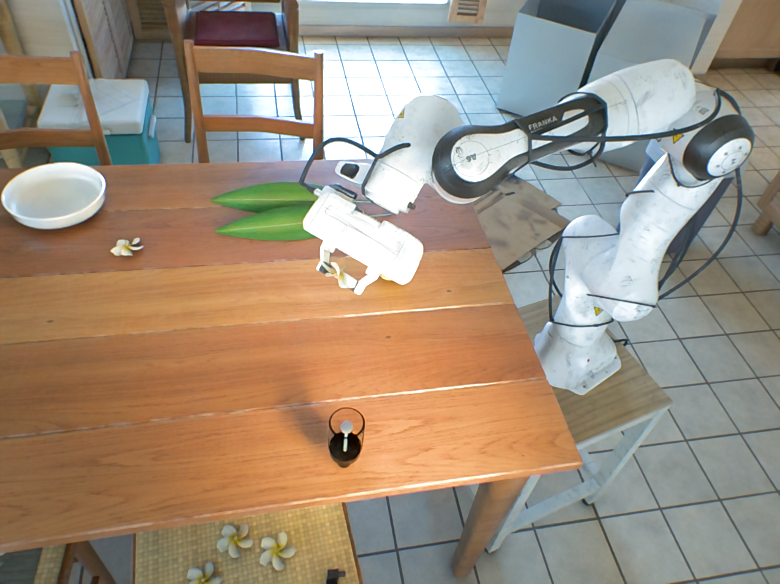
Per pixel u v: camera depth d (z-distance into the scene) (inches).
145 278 50.02
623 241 44.31
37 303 47.22
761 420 82.21
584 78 125.43
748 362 89.09
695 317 94.43
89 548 51.13
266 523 48.85
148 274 50.36
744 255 105.95
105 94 96.13
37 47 97.50
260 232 54.79
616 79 35.22
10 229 52.44
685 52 110.34
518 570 65.59
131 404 41.96
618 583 65.69
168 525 37.15
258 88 129.34
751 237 109.63
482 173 32.22
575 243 48.38
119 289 48.95
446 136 32.84
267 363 45.34
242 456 40.07
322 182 61.09
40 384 42.40
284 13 119.24
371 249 36.28
